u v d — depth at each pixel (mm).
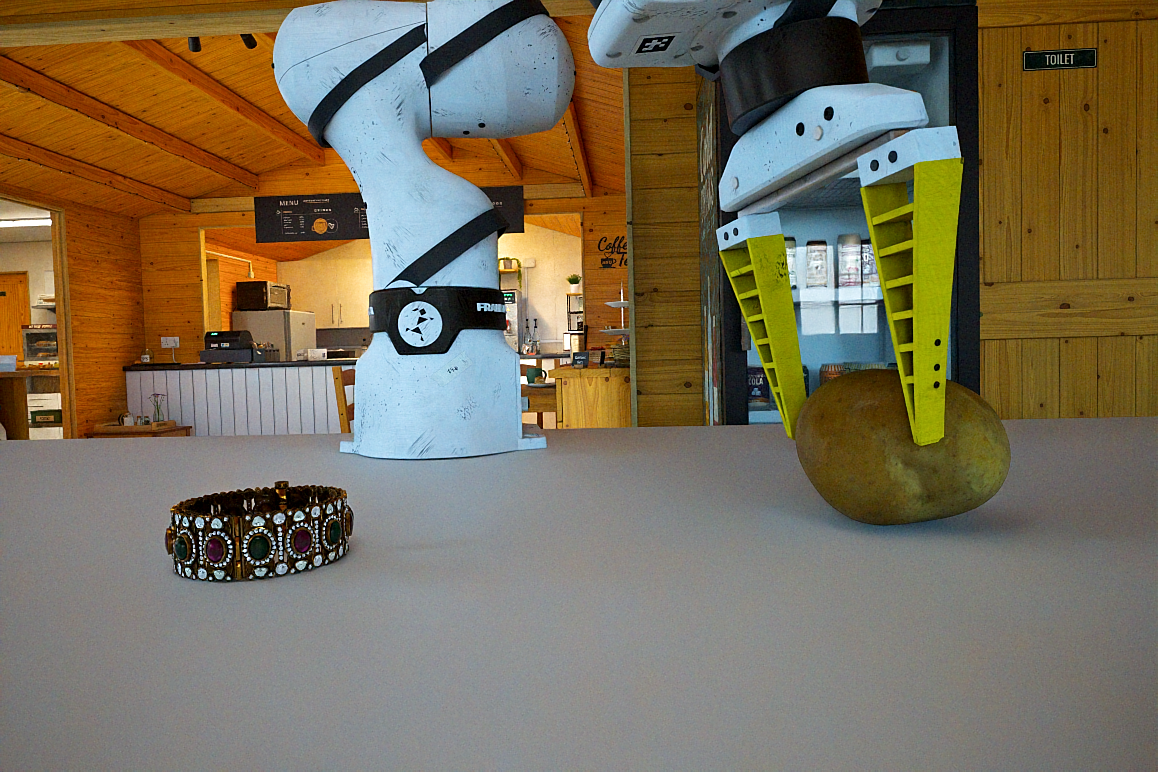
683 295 2475
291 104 640
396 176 624
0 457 722
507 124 667
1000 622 227
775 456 585
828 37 324
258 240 5943
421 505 430
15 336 8809
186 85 4142
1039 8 2357
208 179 5749
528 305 8323
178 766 159
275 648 222
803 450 355
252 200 5938
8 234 8179
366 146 626
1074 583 261
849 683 189
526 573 291
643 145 2462
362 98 615
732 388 1855
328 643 225
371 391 655
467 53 622
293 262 8133
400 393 631
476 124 663
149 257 6056
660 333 2485
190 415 5824
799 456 363
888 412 327
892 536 331
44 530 392
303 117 645
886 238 310
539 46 642
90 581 297
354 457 649
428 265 625
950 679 189
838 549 313
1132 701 175
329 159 5931
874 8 354
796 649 211
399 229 629
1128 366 2399
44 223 7316
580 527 365
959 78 1790
